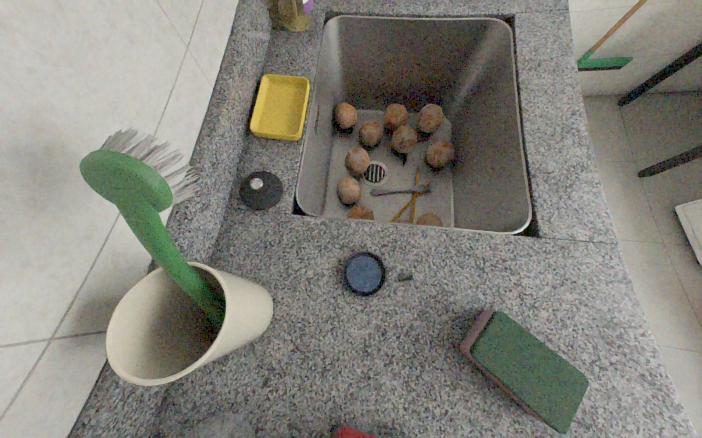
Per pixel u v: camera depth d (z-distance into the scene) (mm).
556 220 351
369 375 290
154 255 174
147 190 145
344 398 284
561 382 261
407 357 296
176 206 290
